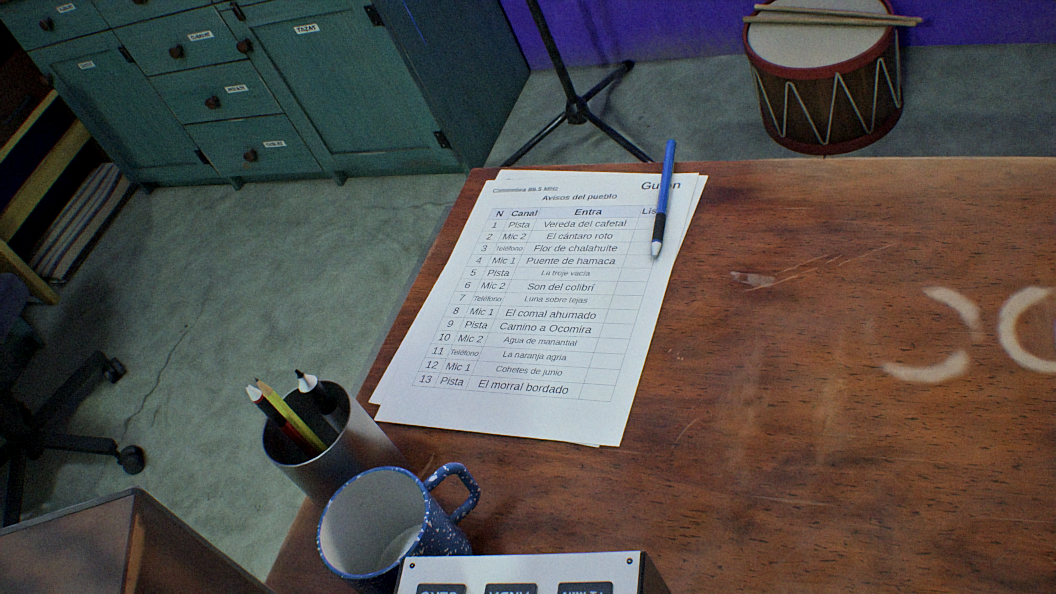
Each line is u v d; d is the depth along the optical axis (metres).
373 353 1.927
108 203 2.748
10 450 1.964
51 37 2.250
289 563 0.695
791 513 0.578
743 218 0.761
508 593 0.521
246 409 1.958
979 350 0.600
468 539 0.654
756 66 1.779
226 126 2.309
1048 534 0.501
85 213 2.775
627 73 2.255
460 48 2.105
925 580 0.515
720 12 2.073
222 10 1.973
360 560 0.641
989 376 0.584
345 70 2.010
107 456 2.026
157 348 2.222
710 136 1.993
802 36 1.759
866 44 1.676
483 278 0.825
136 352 2.245
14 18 2.236
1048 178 0.669
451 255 0.861
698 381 0.672
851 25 1.729
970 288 0.634
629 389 0.688
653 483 0.630
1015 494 0.526
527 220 0.854
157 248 2.530
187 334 2.212
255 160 2.385
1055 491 0.516
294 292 2.162
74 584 0.386
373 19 1.847
